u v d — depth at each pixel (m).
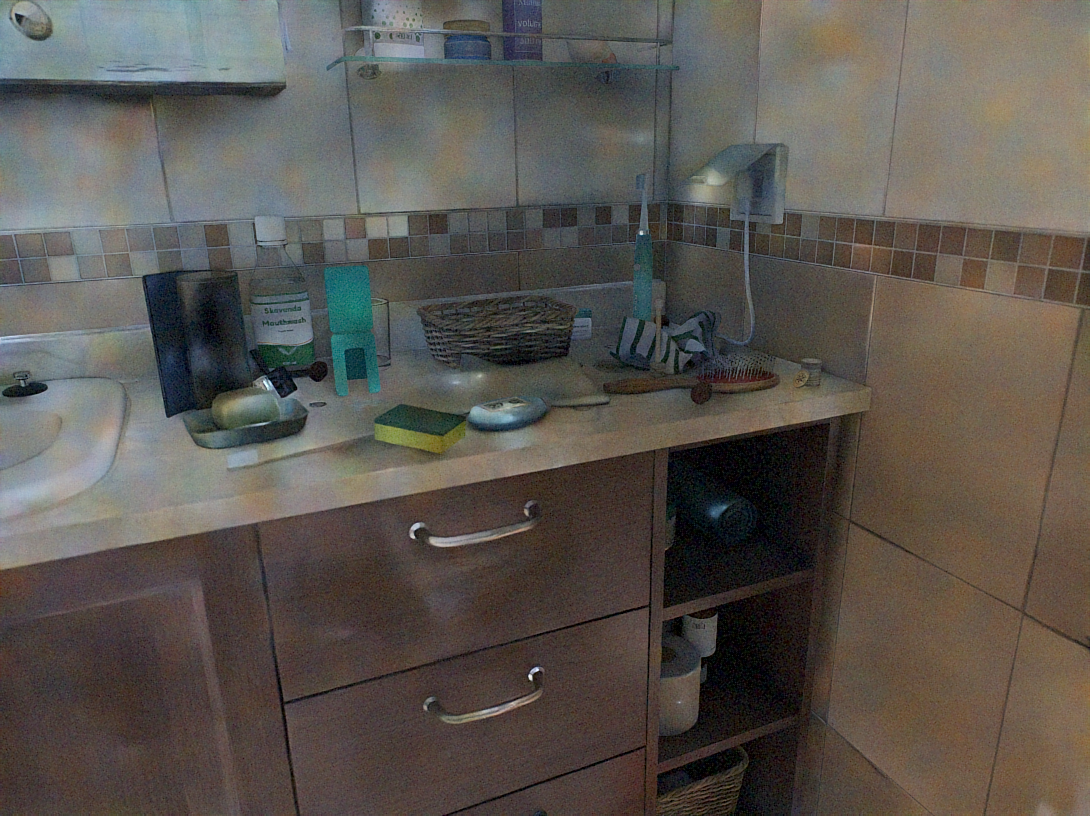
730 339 1.238
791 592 1.134
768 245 1.142
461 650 0.881
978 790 0.936
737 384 0.978
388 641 0.841
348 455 0.798
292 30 1.064
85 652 0.718
